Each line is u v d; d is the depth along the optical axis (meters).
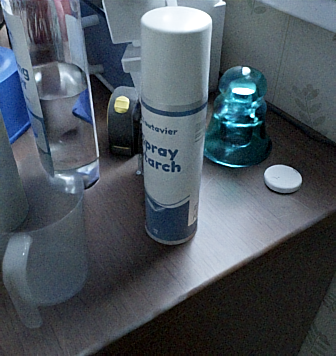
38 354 0.306
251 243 0.387
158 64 0.272
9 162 0.363
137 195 0.436
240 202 0.428
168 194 0.344
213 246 0.384
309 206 0.424
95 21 0.536
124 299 0.341
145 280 0.355
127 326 0.323
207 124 0.538
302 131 0.526
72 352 0.307
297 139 0.513
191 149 0.318
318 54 0.504
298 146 0.502
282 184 0.437
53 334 0.318
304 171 0.466
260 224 0.405
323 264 0.544
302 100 0.552
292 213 0.416
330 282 0.611
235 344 0.528
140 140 0.427
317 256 0.512
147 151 0.328
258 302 0.488
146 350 0.391
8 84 0.476
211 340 0.472
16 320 0.326
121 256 0.375
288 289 0.522
